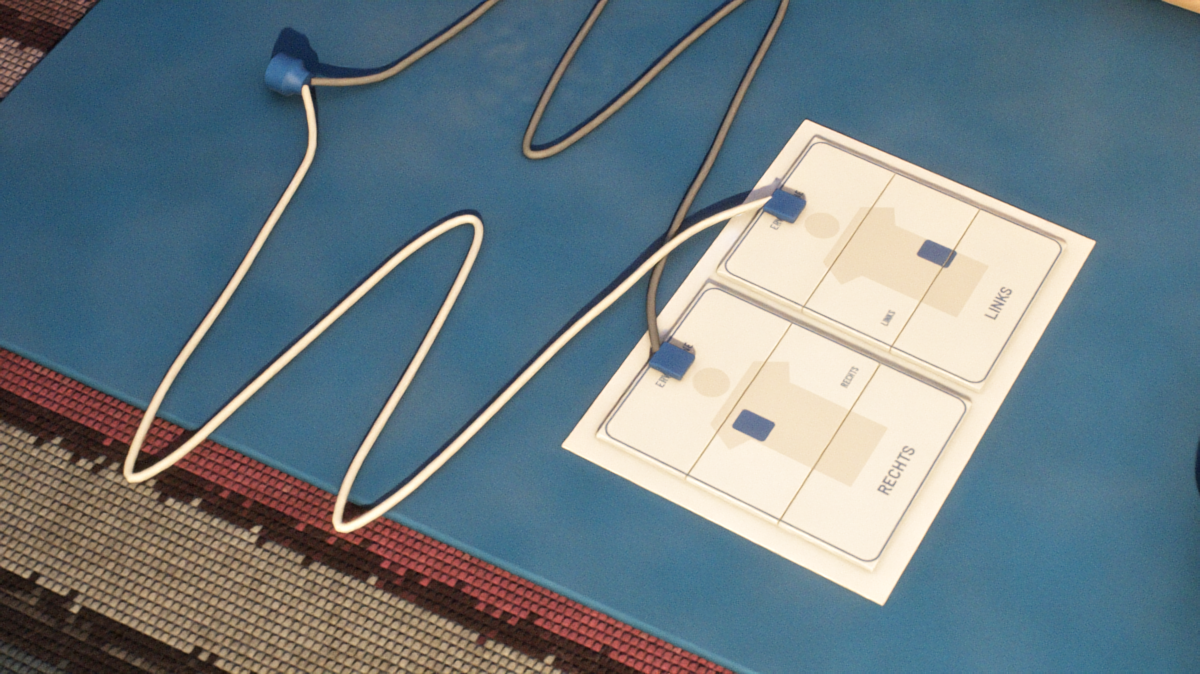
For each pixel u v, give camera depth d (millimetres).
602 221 928
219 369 870
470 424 855
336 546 823
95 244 912
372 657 791
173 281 900
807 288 901
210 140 954
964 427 860
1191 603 810
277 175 941
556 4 1019
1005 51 1006
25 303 889
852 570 814
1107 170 957
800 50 1002
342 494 827
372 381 868
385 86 979
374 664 789
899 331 887
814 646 793
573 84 983
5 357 878
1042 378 879
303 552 820
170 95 971
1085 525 832
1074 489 843
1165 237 932
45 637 793
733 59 997
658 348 873
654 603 803
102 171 940
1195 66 1003
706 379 868
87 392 868
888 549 820
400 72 985
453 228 923
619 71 990
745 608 803
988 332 888
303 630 798
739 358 876
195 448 851
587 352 881
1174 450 856
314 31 1002
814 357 877
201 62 986
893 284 904
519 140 959
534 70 989
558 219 929
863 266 910
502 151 954
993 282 906
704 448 846
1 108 963
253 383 860
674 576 811
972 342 885
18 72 987
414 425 854
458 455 845
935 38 1010
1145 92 990
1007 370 879
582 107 974
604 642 798
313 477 837
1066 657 793
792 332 885
